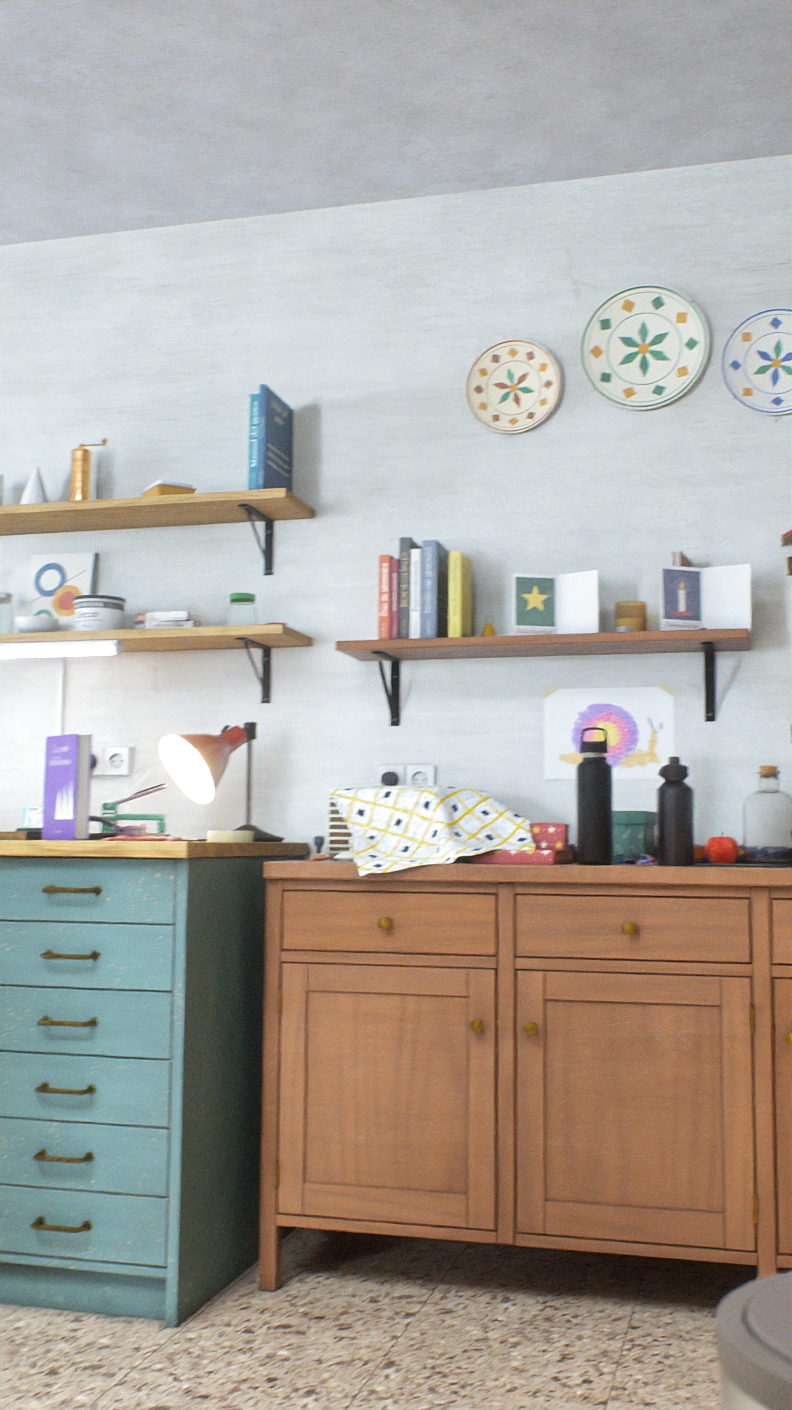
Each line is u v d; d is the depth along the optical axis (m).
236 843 2.822
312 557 3.354
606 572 3.165
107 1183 2.584
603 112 2.977
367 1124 2.719
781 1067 2.525
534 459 3.235
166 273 3.534
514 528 3.231
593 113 2.982
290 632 3.171
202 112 2.990
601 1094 2.609
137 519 3.383
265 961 2.801
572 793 3.134
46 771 2.878
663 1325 2.555
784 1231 2.496
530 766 3.165
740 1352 0.820
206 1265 2.663
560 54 2.760
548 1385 2.268
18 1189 2.629
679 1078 2.576
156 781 3.400
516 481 3.241
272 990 2.790
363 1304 2.658
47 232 3.588
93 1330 2.506
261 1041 2.975
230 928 2.814
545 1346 2.444
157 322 3.527
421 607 3.086
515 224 3.305
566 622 3.054
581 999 2.630
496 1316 2.596
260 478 3.188
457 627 3.058
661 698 3.103
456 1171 2.665
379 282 3.381
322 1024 2.763
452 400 3.302
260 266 3.468
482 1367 2.344
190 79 2.861
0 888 2.703
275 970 2.792
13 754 3.509
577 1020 2.635
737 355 3.124
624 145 3.118
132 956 2.617
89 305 3.583
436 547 3.092
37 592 3.498
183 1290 2.557
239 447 3.433
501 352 3.264
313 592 3.344
